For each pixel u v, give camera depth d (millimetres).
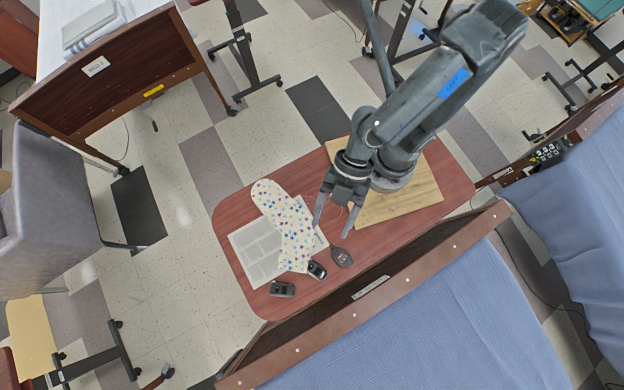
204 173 1507
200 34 1837
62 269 1004
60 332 1231
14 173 742
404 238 609
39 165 873
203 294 1318
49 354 1187
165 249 1381
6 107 1715
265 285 579
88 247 1002
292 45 1788
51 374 715
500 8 194
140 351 1227
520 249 1384
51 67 907
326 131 1584
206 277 1343
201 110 1631
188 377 1200
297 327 627
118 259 1362
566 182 796
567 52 1878
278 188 637
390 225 618
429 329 617
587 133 673
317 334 508
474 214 664
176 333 1260
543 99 1695
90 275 1332
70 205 984
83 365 878
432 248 599
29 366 1156
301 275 585
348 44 1793
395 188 579
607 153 790
